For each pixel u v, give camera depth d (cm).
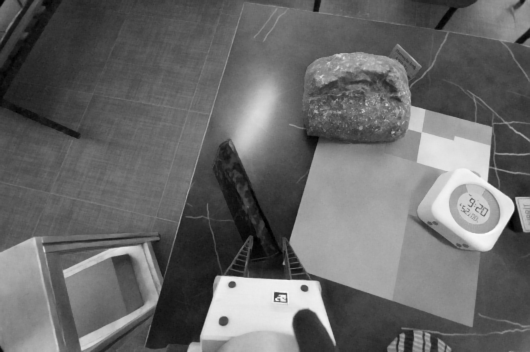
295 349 11.5
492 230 29.1
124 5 140.5
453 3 51.6
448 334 30.1
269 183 35.7
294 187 35.4
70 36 136.0
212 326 13.1
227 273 20.8
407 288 31.2
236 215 32.3
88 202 111.3
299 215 34.0
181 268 33.0
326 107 30.6
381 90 29.8
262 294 15.9
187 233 34.2
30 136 120.7
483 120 37.2
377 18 132.8
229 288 16.3
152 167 114.7
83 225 108.6
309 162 36.3
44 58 132.7
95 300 77.3
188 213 34.9
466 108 37.8
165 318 31.5
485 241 28.6
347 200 34.3
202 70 127.5
